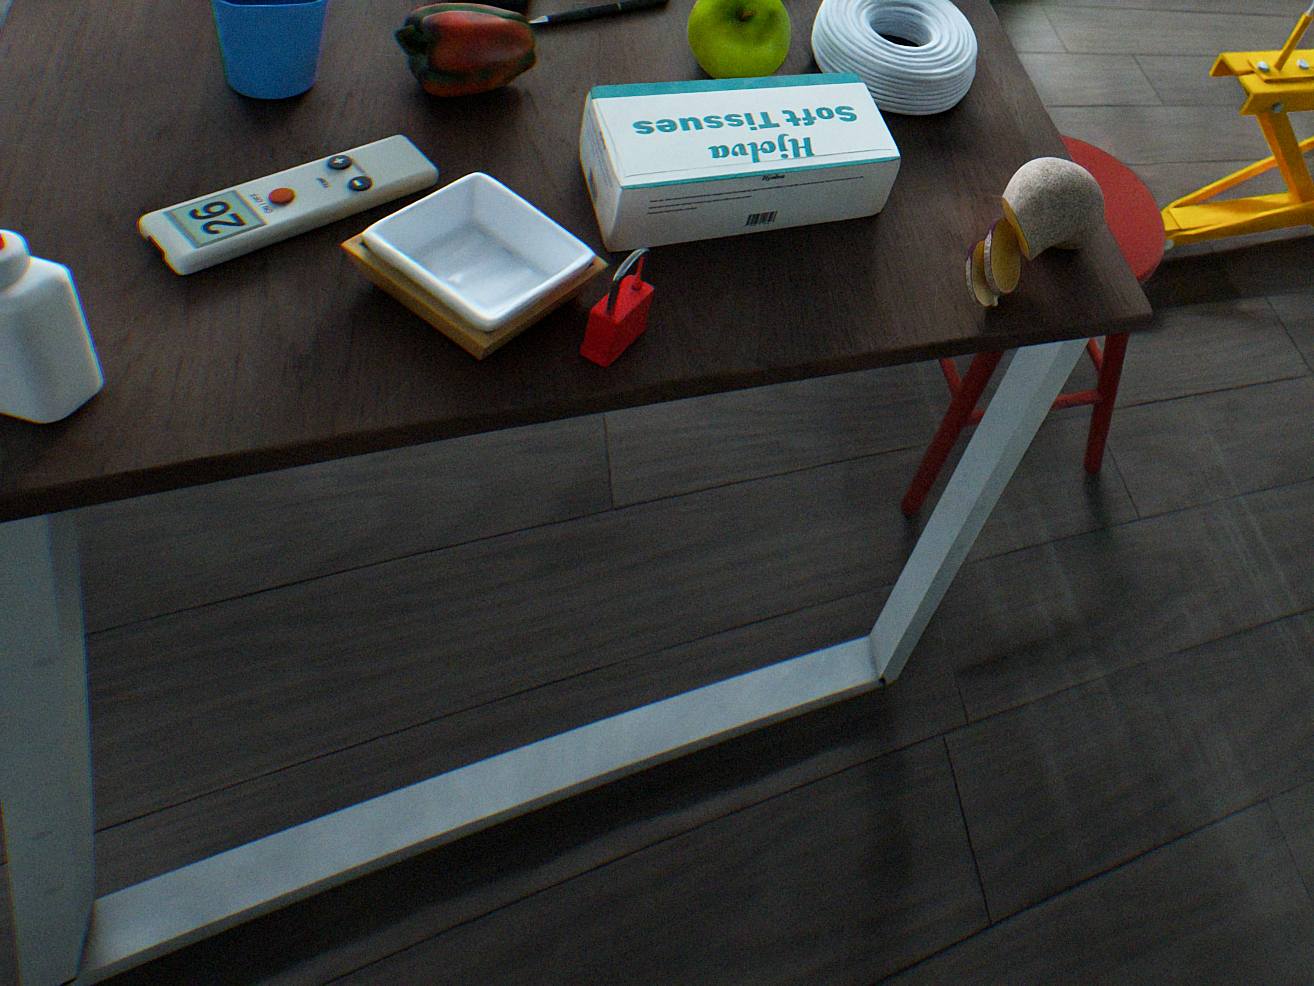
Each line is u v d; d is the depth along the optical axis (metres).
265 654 1.281
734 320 0.883
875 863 1.318
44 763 0.867
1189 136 2.581
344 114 0.908
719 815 1.300
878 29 1.199
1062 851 1.393
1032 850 1.382
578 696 1.335
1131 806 1.456
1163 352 2.039
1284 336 2.188
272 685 1.264
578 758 1.270
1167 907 1.394
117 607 1.277
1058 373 1.105
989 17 1.327
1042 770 1.447
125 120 0.847
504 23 0.946
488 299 0.800
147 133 0.844
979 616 1.557
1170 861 1.429
